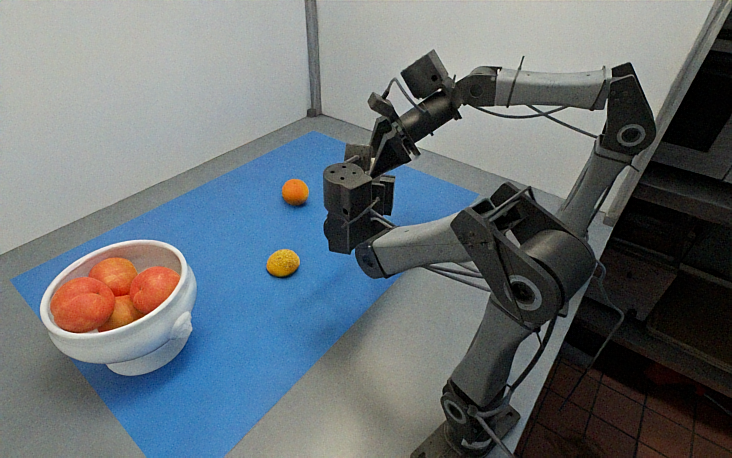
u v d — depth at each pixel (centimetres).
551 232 38.3
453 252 42.2
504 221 41.5
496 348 43.6
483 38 106.8
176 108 113.8
